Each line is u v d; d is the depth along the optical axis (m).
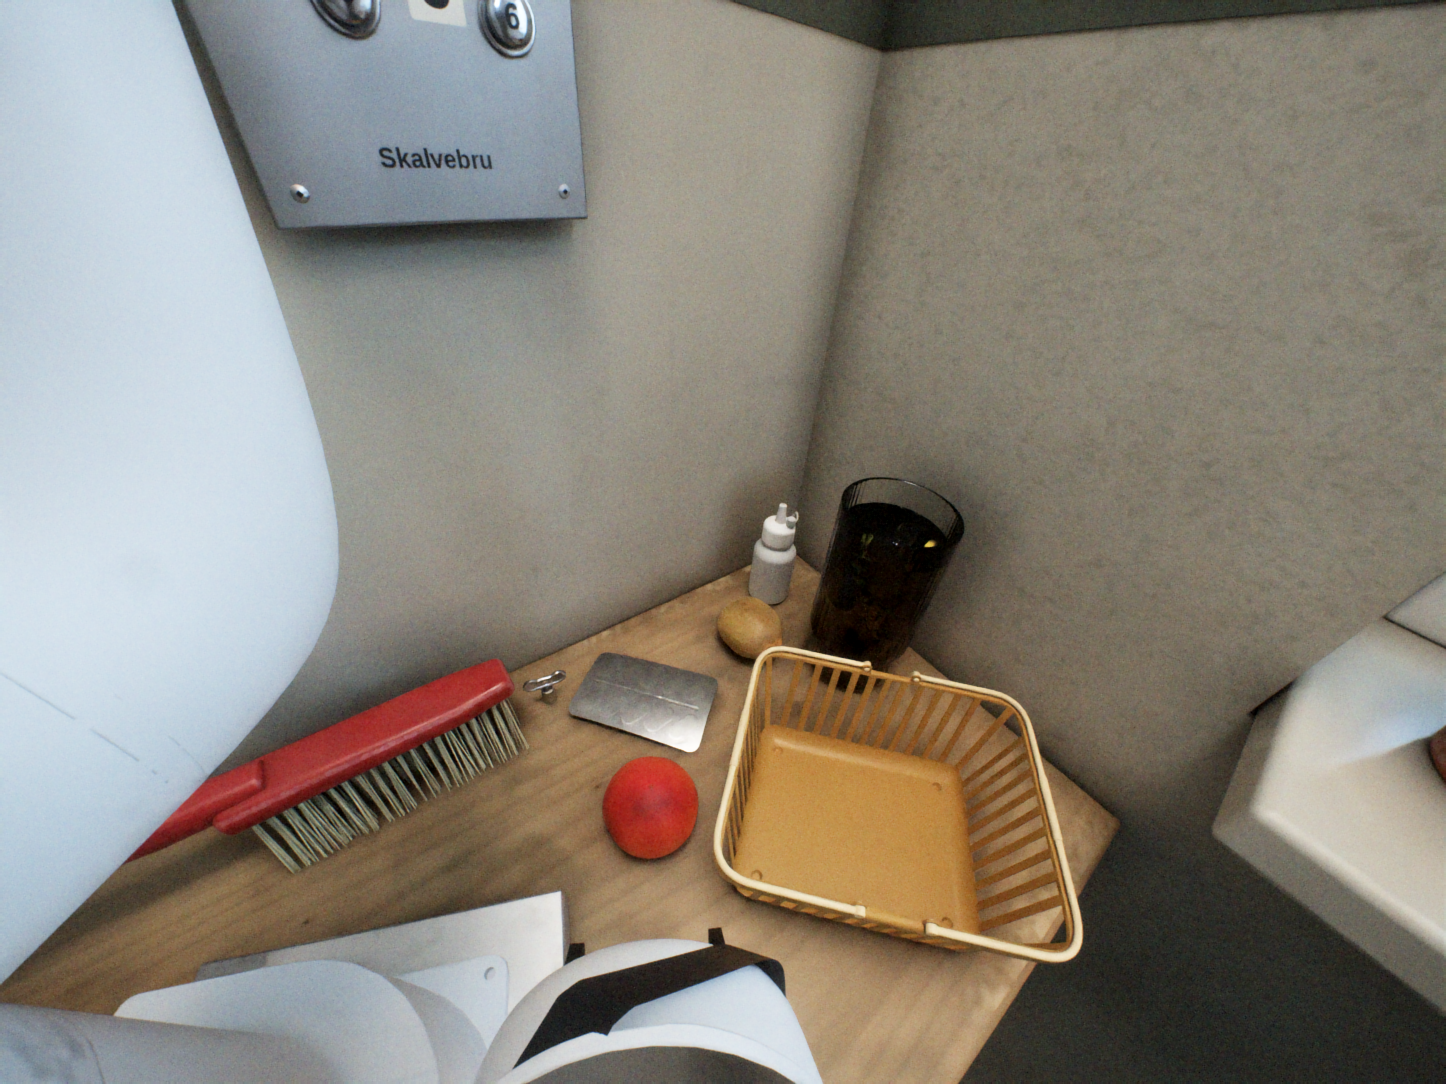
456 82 0.160
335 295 0.189
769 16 0.222
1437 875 0.149
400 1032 0.148
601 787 0.310
